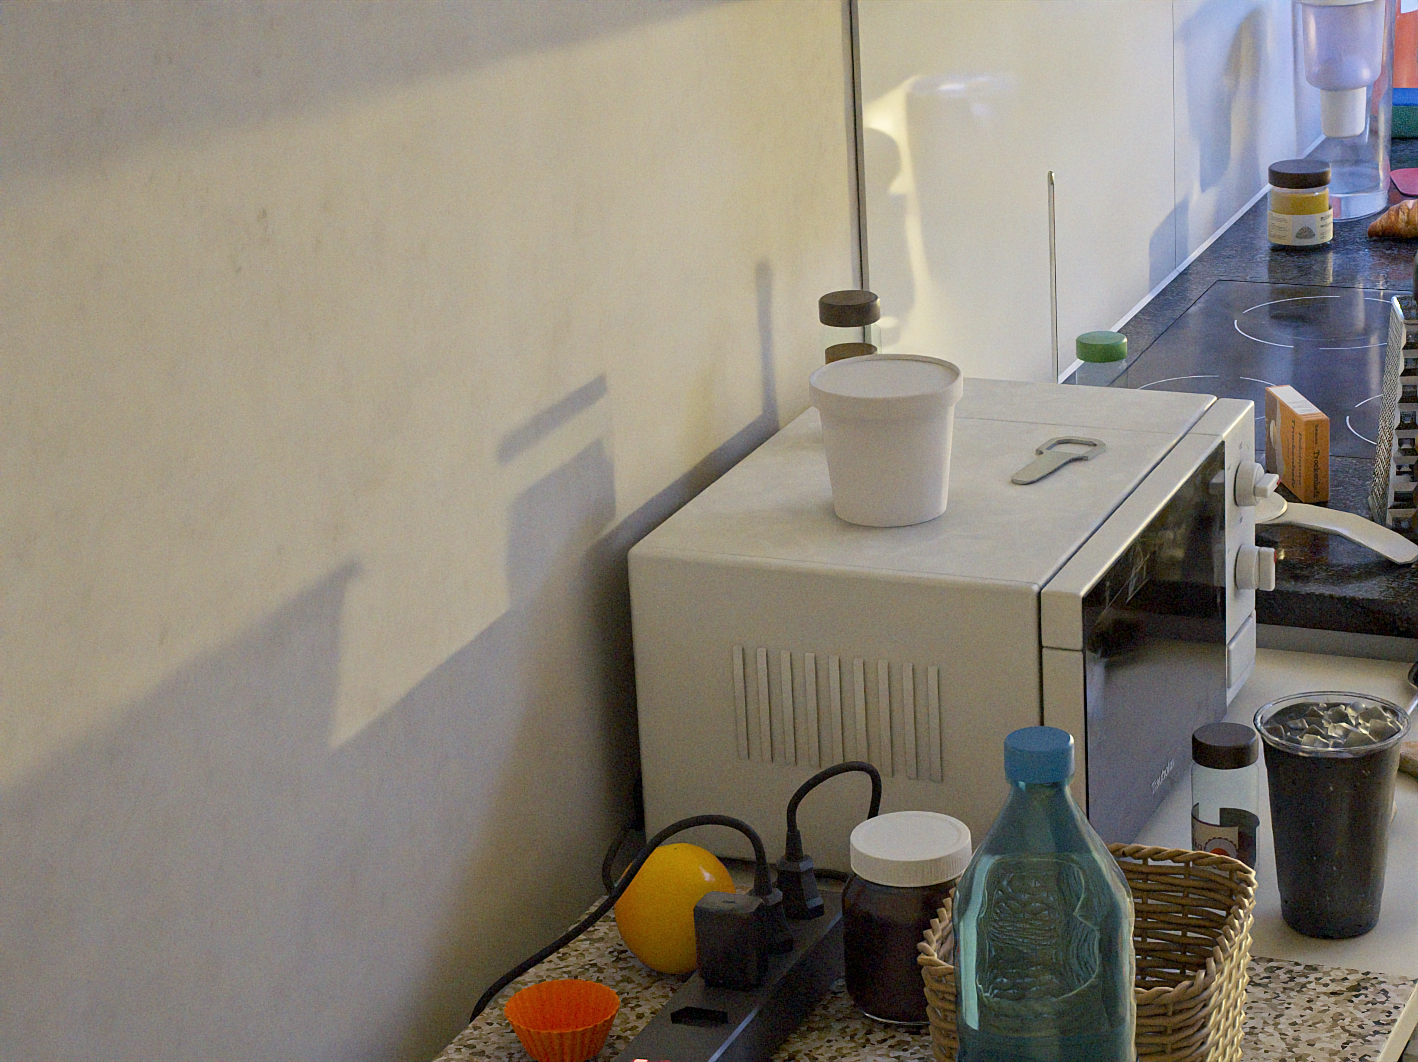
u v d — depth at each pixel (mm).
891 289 2789
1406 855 2330
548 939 2317
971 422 2525
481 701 2196
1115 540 2274
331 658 2015
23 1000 1754
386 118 2020
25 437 1714
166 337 1824
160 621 1842
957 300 2937
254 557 1925
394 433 2062
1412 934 2220
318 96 1947
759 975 2059
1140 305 3428
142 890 1848
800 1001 2100
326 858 2029
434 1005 2172
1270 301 3424
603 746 2372
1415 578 2680
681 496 2458
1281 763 2183
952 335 2933
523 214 2193
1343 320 3349
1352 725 2208
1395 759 2183
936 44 2837
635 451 2379
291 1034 2009
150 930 1859
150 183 1797
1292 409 2860
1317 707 2234
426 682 2126
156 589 1835
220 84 1852
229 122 1863
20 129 1688
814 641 2271
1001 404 2561
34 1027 1765
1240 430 2514
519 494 2221
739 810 2336
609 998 2100
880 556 2267
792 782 2312
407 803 2116
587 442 2308
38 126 1702
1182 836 2378
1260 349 3273
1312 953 2202
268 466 1931
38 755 1747
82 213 1743
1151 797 2368
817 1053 2070
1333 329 3322
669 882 2140
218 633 1897
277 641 1956
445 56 2080
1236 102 3700
